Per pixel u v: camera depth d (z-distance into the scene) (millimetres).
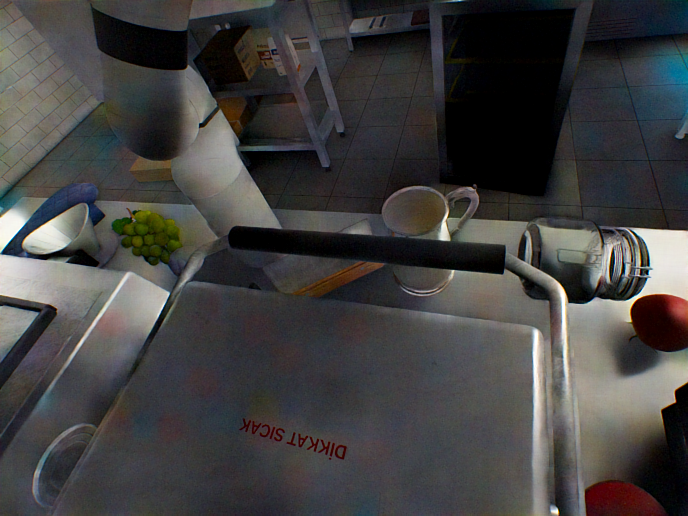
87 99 3349
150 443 294
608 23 2022
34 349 434
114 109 369
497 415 252
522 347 274
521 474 229
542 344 276
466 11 1173
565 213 1596
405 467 245
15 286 511
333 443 264
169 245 667
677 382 391
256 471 264
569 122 1925
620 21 2002
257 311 347
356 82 2642
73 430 399
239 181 502
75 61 3041
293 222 664
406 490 238
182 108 377
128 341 487
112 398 471
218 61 1755
